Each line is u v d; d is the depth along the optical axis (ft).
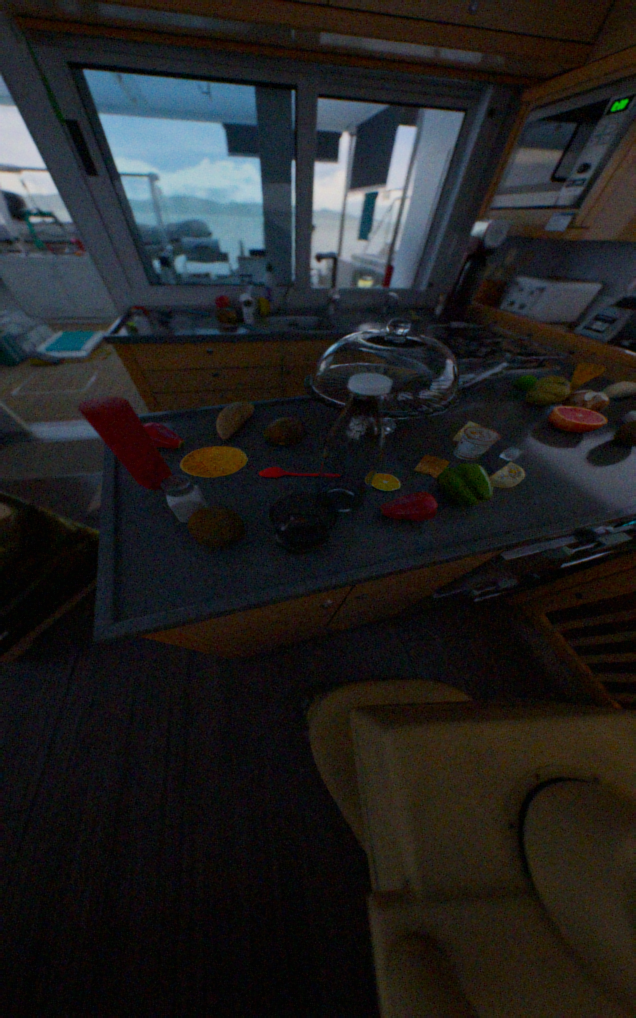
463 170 4.035
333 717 2.519
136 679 3.351
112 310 13.541
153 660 3.498
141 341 3.721
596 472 1.930
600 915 0.667
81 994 1.996
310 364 4.410
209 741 2.974
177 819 2.585
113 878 2.347
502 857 0.898
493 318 4.382
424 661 3.575
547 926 0.798
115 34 2.602
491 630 3.872
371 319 4.785
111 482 1.658
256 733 3.031
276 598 1.187
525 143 3.497
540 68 2.970
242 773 2.810
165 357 3.978
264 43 2.727
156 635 1.359
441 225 4.599
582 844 0.766
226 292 4.830
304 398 2.521
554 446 2.146
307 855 2.460
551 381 2.402
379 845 1.182
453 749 1.083
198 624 1.374
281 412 2.404
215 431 2.164
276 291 4.931
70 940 2.142
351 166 10.401
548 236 3.424
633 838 0.710
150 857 2.428
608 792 0.902
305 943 2.161
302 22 2.444
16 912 2.221
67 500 5.382
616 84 2.650
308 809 2.651
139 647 3.598
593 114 2.804
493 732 1.124
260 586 1.266
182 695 3.252
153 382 4.264
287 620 1.926
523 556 1.916
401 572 1.363
